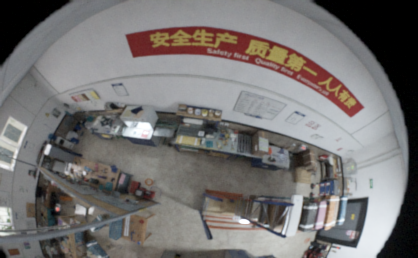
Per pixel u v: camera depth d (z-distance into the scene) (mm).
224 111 2412
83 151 3628
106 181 2434
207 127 2814
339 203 1155
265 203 1999
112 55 1123
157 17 535
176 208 3046
